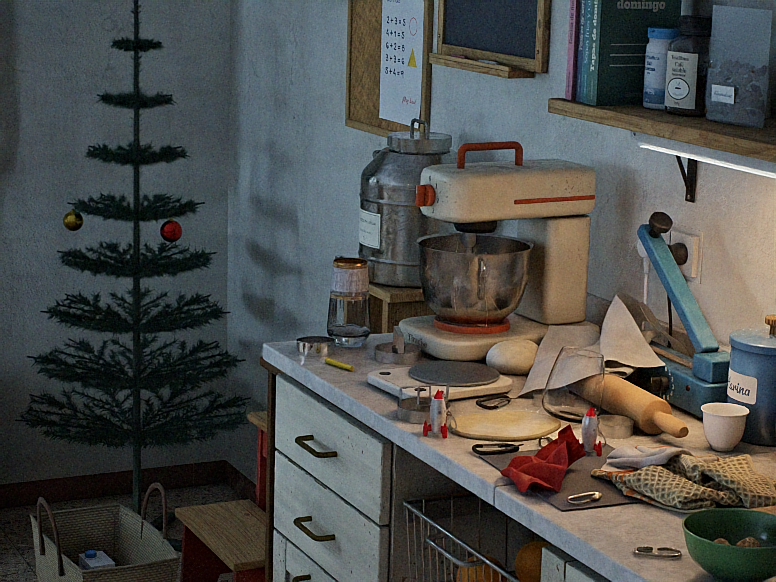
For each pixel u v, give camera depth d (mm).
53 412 4675
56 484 5015
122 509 4195
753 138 2497
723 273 2956
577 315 3199
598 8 2837
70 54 4788
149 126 4924
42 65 4761
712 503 2334
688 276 3041
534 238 3185
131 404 4801
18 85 4745
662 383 2820
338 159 4350
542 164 3165
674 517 2310
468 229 3094
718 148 2544
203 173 5020
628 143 3188
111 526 4206
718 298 2973
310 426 3055
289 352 3107
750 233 2883
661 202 3106
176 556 3882
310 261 4551
